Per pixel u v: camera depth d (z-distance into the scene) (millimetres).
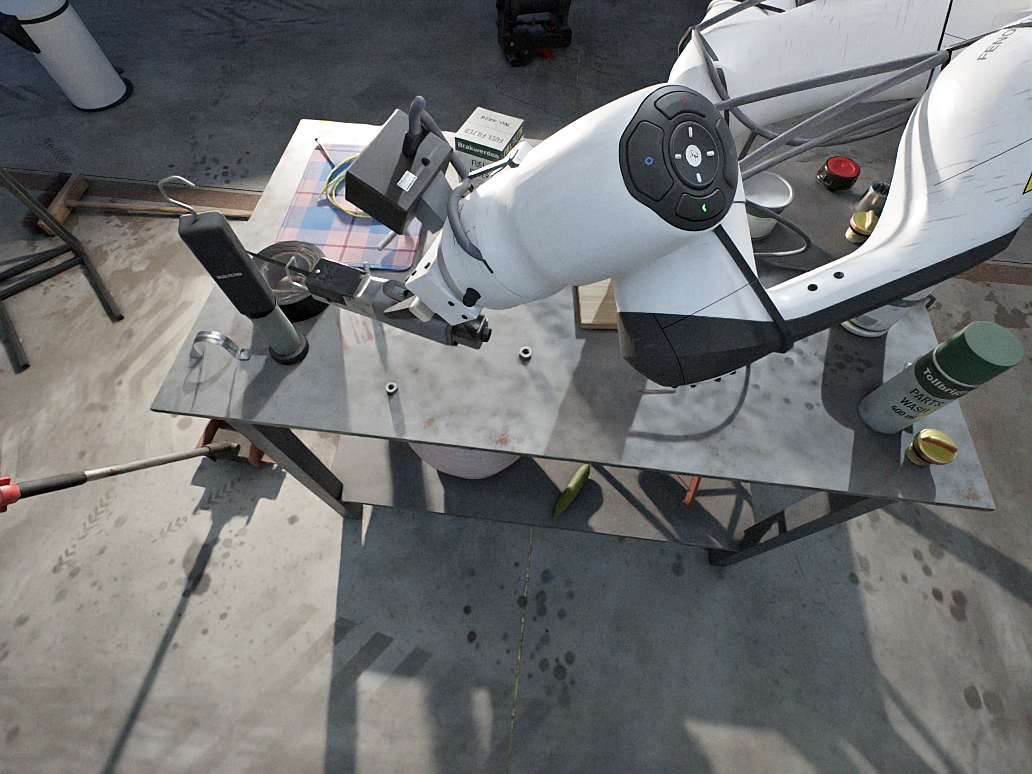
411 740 1237
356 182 317
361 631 1353
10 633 1344
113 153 2297
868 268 314
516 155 360
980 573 1437
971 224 300
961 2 429
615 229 239
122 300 1889
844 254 906
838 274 317
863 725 1259
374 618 1369
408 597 1395
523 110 2478
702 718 1263
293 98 2511
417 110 295
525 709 1270
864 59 478
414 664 1316
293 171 1002
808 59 492
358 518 1493
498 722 1256
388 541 1468
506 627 1360
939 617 1381
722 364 316
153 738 1235
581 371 782
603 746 1234
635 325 333
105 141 2338
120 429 1634
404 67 2651
